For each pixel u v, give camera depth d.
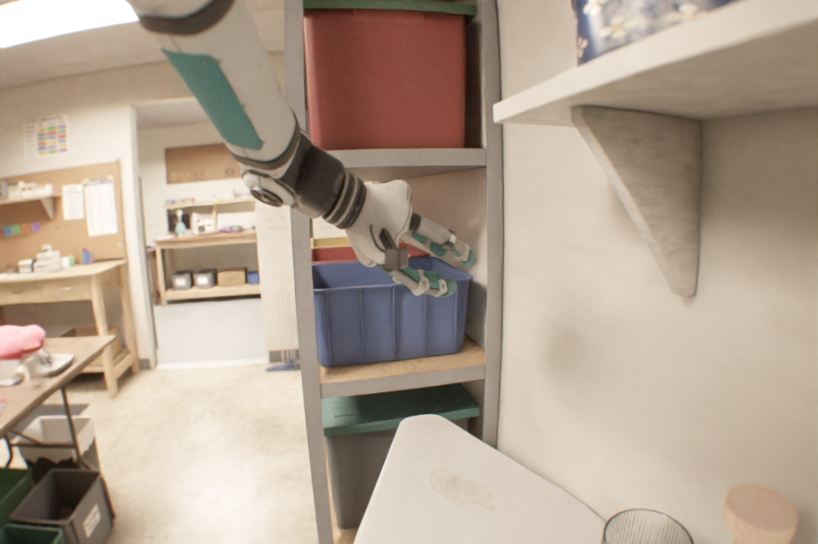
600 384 0.576
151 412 2.727
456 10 0.853
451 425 0.806
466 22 0.922
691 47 0.186
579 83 0.295
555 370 0.705
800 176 0.264
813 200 0.254
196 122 5.939
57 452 1.636
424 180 1.518
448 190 1.252
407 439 0.766
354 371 0.924
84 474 1.589
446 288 0.539
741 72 0.199
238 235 5.678
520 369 0.842
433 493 0.613
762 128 0.296
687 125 0.363
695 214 0.379
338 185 0.449
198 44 0.236
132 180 3.228
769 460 0.295
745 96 0.250
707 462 0.373
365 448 0.988
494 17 0.813
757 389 0.315
